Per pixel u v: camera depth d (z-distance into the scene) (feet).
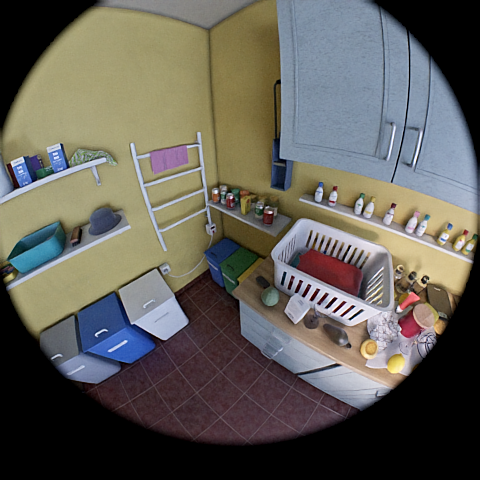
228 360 2.844
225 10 1.833
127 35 1.526
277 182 3.160
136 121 2.434
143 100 2.365
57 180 1.643
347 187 2.200
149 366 2.463
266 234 4.032
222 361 2.818
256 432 1.180
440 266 1.186
